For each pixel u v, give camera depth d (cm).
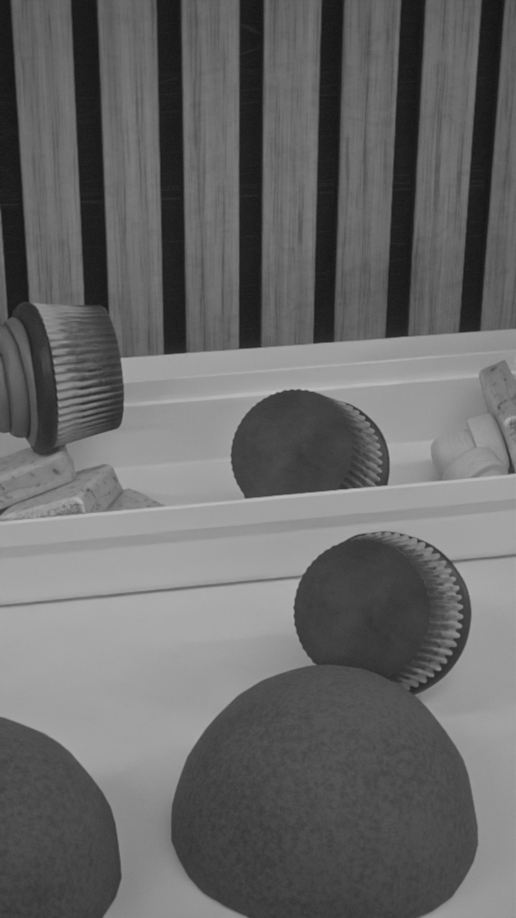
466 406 91.3
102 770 72.3
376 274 107.4
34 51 97.6
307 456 81.3
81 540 79.5
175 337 108.8
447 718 75.0
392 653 72.3
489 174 106.1
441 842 65.7
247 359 99.0
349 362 98.8
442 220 106.4
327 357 99.2
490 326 110.4
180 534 80.2
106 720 74.8
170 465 89.9
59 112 99.5
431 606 72.1
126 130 100.6
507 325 110.5
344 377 89.6
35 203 101.9
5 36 98.2
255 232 106.2
